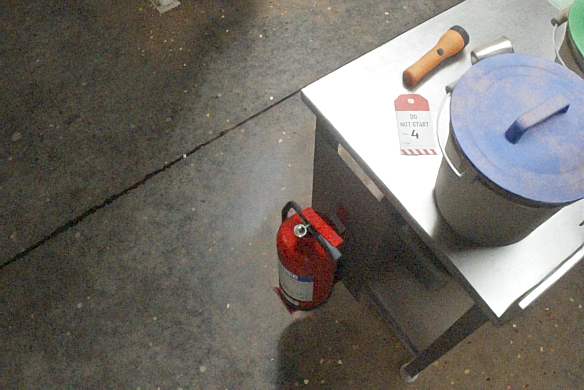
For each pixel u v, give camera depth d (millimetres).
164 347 1695
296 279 1273
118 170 1981
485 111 765
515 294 887
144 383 1644
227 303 1760
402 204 962
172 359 1678
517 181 712
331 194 1240
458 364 1668
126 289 1780
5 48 2264
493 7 1182
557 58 936
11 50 2258
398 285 1501
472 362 1670
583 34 837
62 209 1911
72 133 2056
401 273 1517
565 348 1683
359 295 1496
